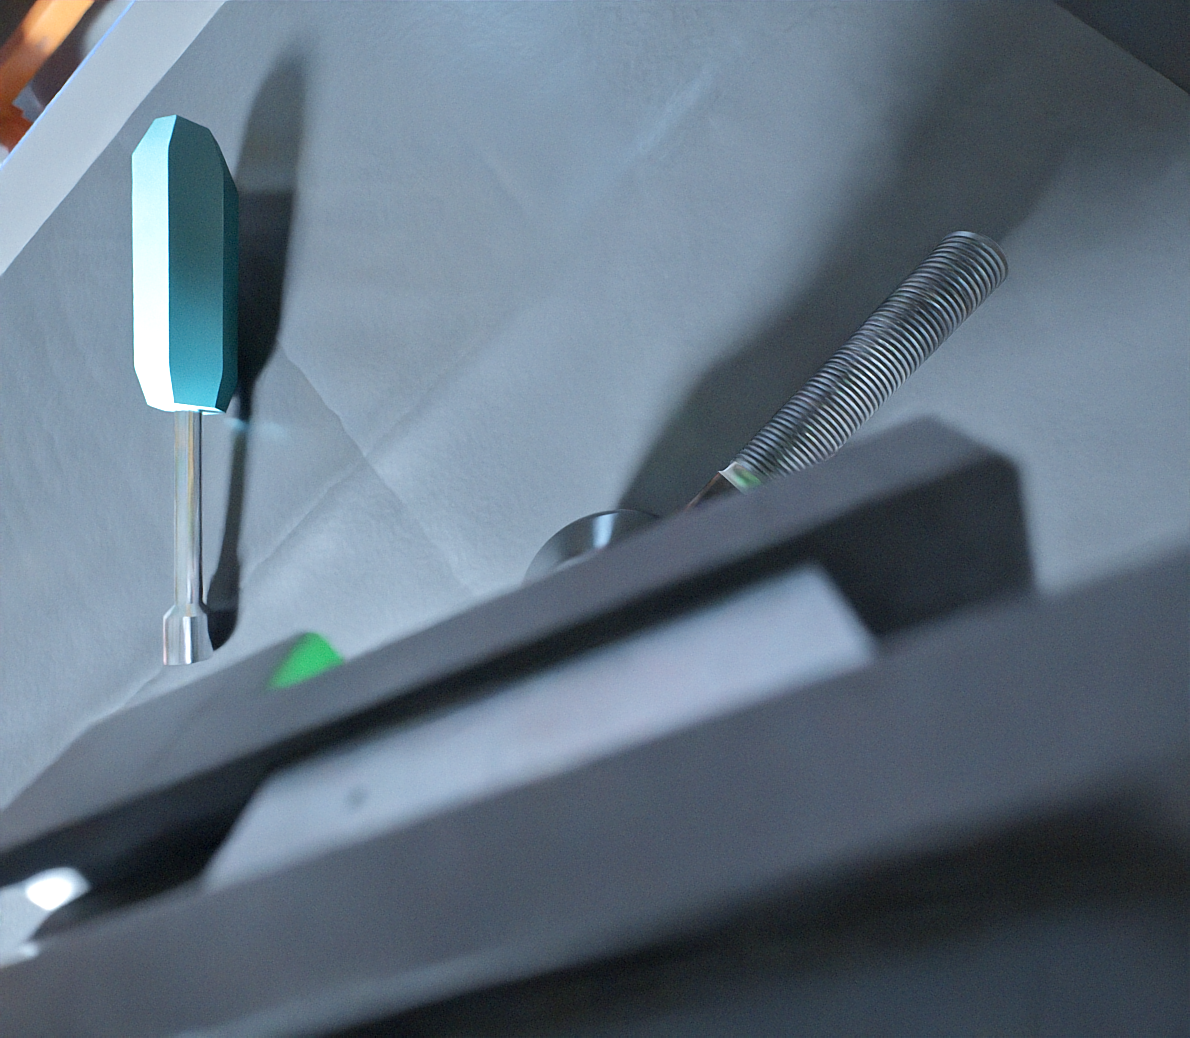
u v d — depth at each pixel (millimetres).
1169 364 138
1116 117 144
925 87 155
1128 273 141
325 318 195
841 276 157
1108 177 144
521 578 172
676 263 168
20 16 1557
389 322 189
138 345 178
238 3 215
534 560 131
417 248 189
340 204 197
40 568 217
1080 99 146
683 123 168
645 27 176
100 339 219
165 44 224
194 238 179
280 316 199
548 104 182
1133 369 139
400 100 195
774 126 163
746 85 164
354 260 194
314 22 206
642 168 170
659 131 170
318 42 205
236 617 194
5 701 217
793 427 132
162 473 207
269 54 210
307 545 188
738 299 163
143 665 201
